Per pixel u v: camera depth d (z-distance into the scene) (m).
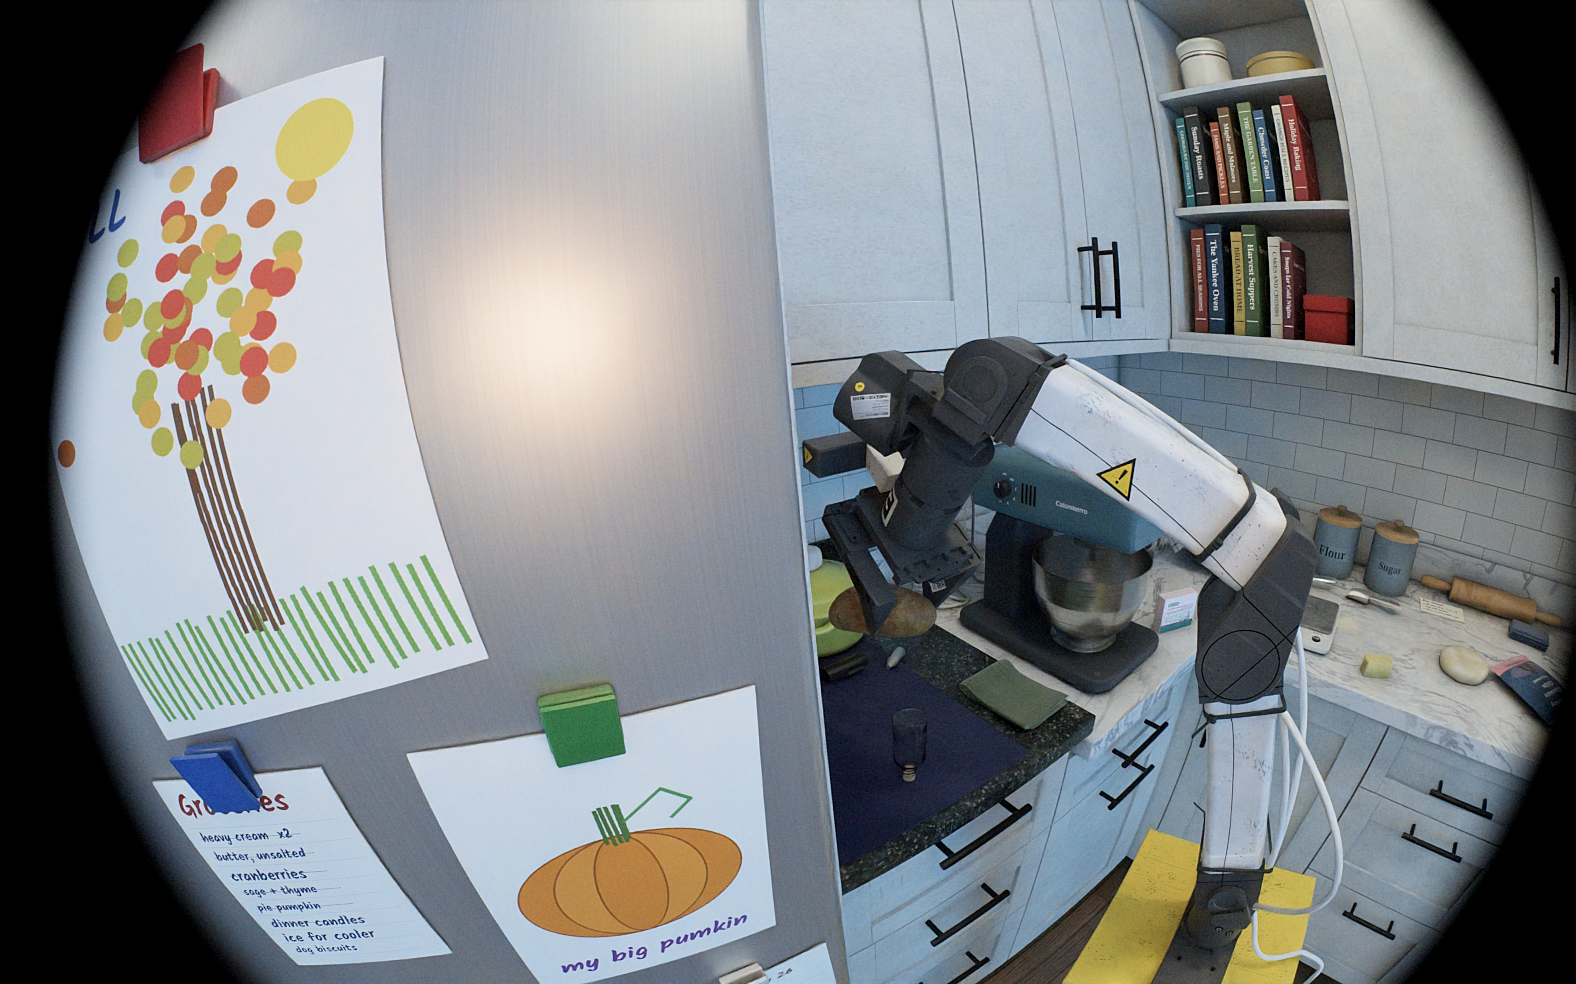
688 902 0.242
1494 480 0.615
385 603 0.152
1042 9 0.763
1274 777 0.764
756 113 0.189
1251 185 0.865
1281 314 0.897
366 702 0.153
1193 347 1.072
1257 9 0.752
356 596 0.146
